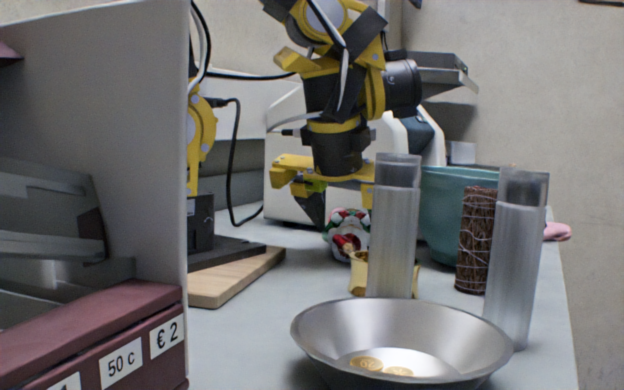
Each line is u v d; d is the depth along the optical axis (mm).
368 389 293
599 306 1855
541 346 408
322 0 492
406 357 374
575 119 1739
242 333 416
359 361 360
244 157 1031
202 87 769
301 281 555
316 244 722
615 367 1874
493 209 509
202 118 517
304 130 589
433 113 1951
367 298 400
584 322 1893
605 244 1797
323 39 505
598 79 1667
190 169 518
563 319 471
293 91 762
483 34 1798
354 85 530
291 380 344
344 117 541
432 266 636
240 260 573
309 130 573
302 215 801
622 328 1833
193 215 542
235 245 597
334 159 574
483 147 1906
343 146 566
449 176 575
